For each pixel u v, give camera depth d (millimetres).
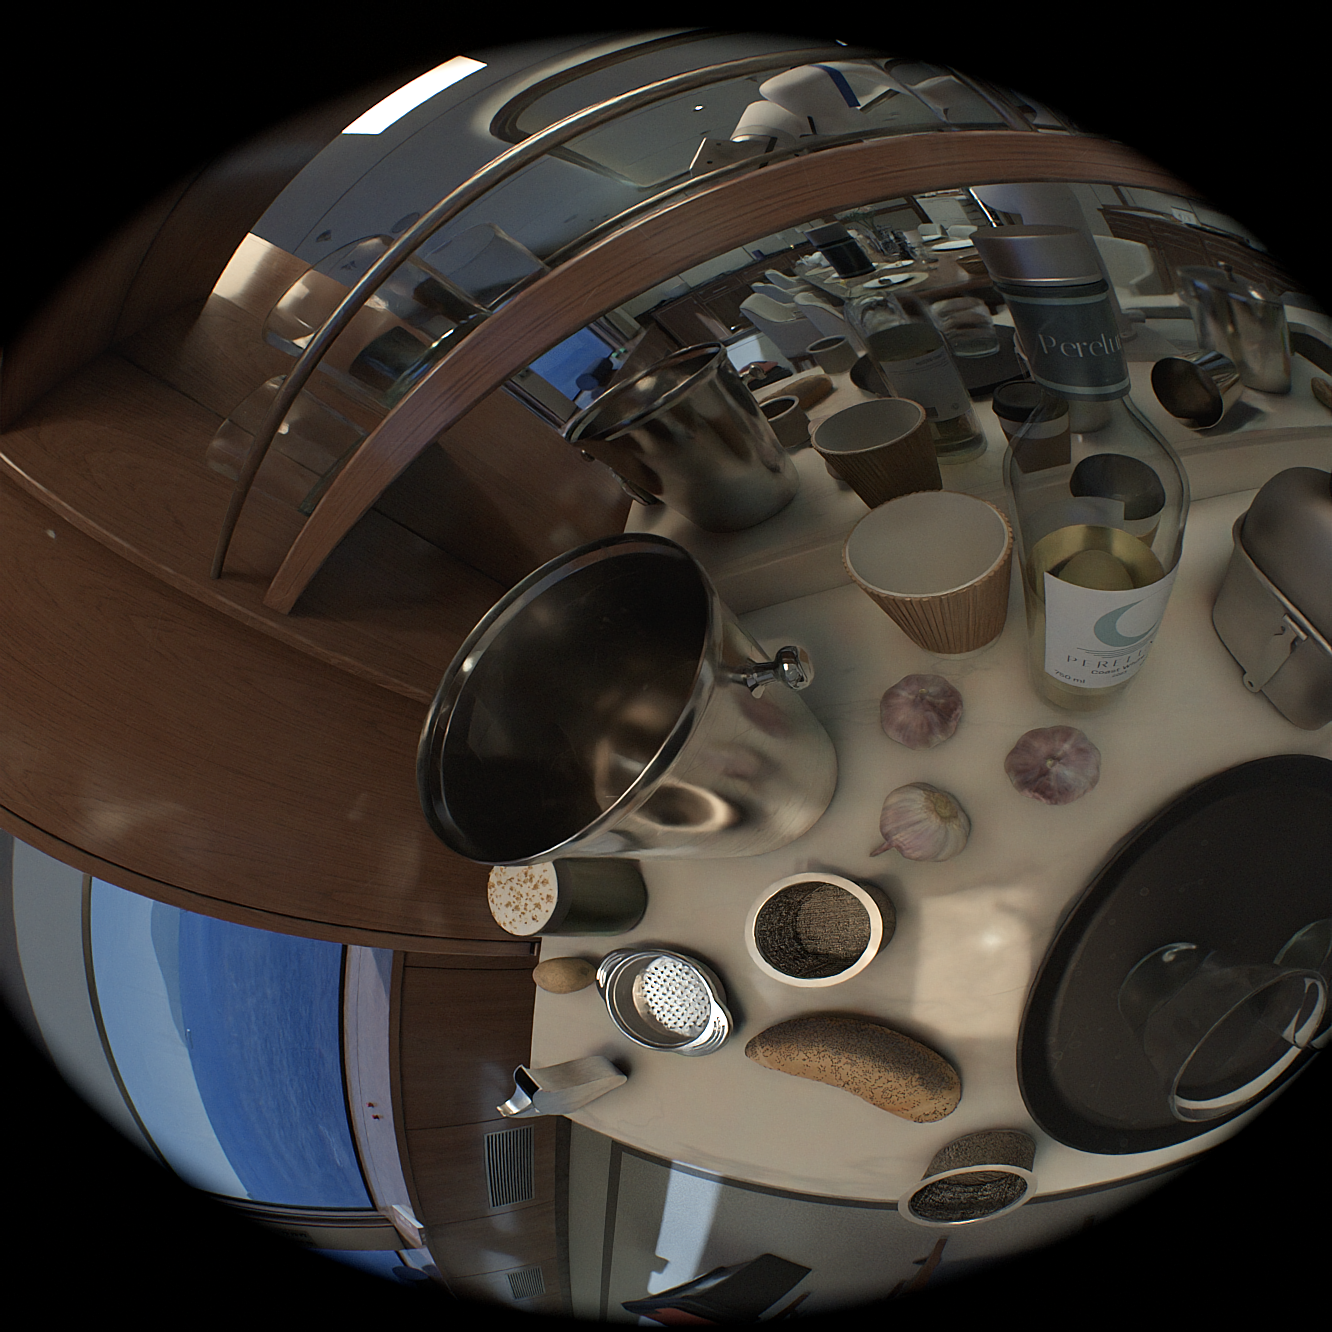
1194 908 127
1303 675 101
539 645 314
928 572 321
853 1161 133
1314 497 55
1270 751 132
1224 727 164
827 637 388
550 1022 328
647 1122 221
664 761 150
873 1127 151
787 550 381
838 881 227
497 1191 519
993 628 268
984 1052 156
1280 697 127
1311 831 84
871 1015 212
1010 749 257
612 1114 238
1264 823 116
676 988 294
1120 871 169
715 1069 235
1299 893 71
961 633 265
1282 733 128
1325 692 84
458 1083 773
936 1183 85
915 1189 73
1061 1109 90
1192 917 125
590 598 296
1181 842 154
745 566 400
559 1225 494
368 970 891
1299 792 103
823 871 290
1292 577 89
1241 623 148
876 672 345
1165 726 194
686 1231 422
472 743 283
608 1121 234
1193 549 211
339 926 269
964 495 241
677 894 342
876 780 303
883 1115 155
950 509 261
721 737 176
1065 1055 121
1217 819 143
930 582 329
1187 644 200
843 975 194
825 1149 151
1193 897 131
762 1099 202
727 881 325
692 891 336
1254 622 134
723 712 175
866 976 231
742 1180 579
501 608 292
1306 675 98
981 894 222
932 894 240
